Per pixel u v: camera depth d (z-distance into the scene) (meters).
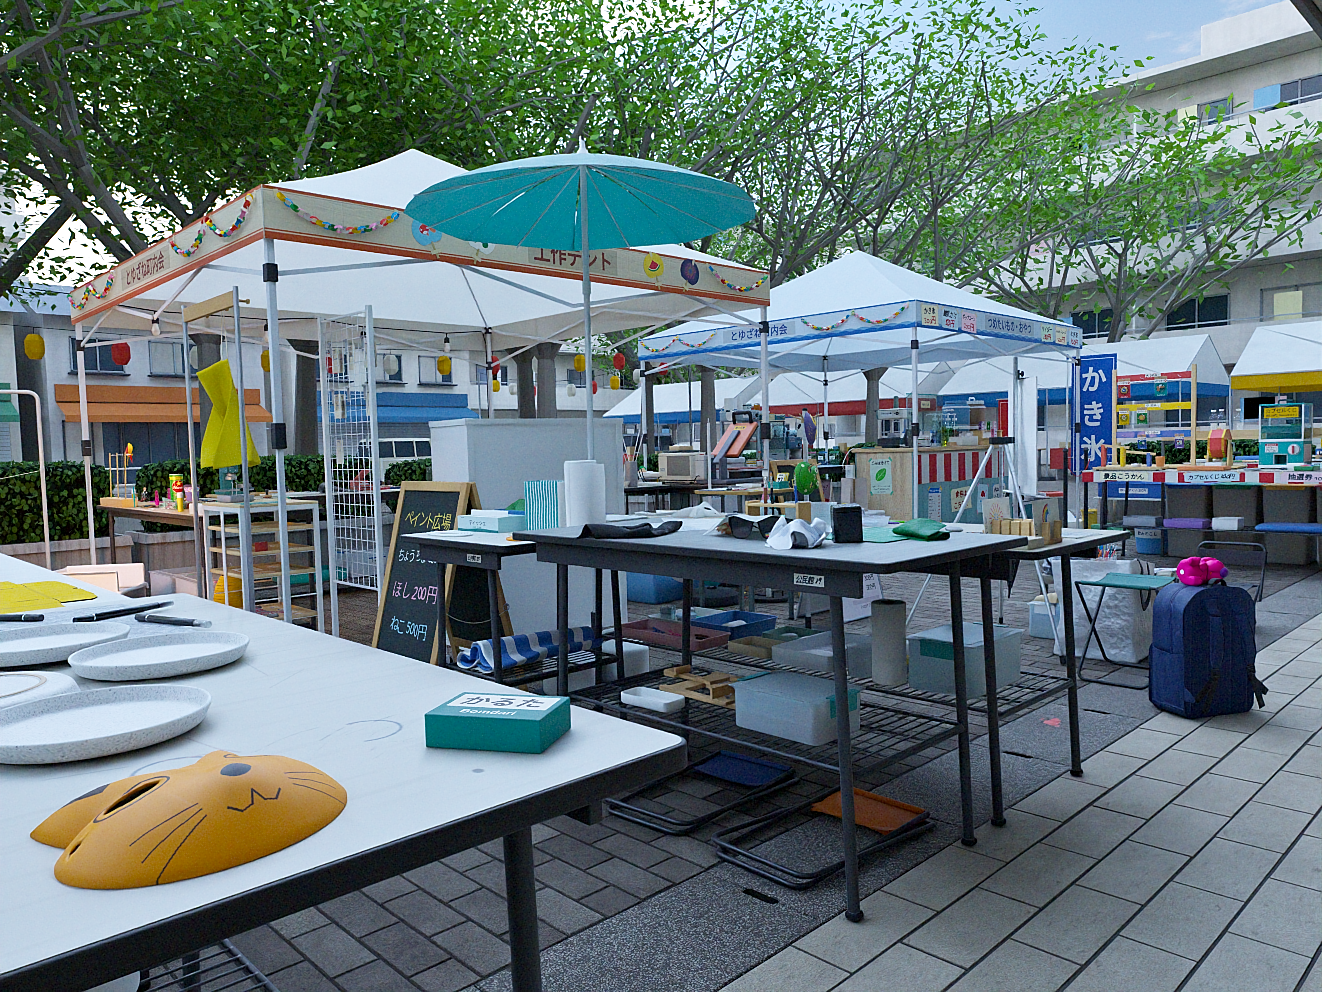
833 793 2.503
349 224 3.797
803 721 2.069
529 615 4.060
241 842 0.523
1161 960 1.717
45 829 0.557
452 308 7.338
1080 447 9.447
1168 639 3.202
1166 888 1.988
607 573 4.311
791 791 2.597
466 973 1.731
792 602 5.115
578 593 4.215
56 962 0.426
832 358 11.028
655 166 3.133
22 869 0.519
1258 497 6.913
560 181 3.815
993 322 7.723
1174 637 3.176
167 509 4.905
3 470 5.775
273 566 4.374
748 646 3.014
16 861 0.530
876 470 8.038
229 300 3.748
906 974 1.693
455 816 0.579
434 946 1.829
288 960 1.792
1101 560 5.143
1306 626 4.603
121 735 0.703
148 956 0.452
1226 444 6.709
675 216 4.043
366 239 3.849
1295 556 6.730
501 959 1.777
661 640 3.217
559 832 2.358
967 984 1.656
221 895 0.482
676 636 3.345
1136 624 3.949
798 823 2.376
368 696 0.870
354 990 1.686
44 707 0.810
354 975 1.734
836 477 11.888
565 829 2.376
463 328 7.651
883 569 1.726
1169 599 3.209
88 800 0.557
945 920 1.879
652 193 3.890
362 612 5.714
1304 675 3.685
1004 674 2.564
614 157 3.188
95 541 6.067
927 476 7.942
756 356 10.223
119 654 1.051
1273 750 2.830
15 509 5.810
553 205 4.012
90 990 1.087
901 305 6.965
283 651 1.080
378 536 3.846
